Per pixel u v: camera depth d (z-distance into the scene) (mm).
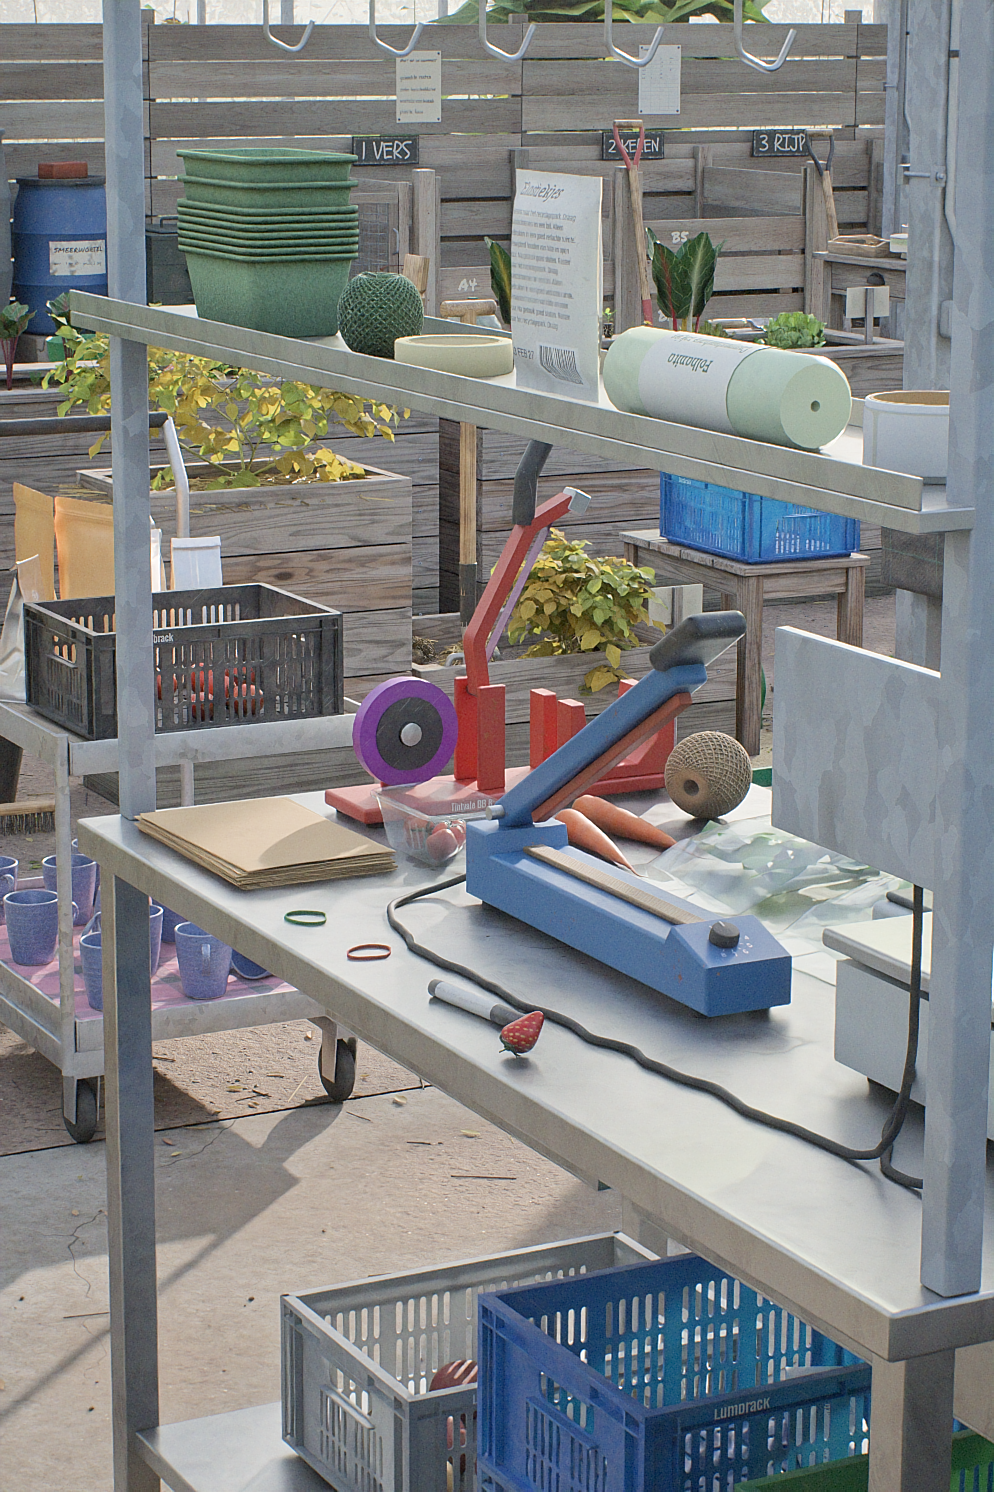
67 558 5306
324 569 6981
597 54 14391
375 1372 3216
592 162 14428
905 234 11620
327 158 2968
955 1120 2111
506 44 14177
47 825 6875
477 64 14132
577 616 7301
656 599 7294
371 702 3348
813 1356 3172
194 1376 4176
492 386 2481
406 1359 3481
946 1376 2156
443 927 2983
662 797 3471
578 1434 2852
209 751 4908
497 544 9004
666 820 3374
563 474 9058
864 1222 2270
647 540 7859
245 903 3060
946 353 6341
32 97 13248
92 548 5254
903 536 6202
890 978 2505
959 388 2023
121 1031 3387
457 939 2946
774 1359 3151
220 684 4930
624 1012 2736
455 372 2695
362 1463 3284
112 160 3225
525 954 2901
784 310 13937
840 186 15045
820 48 14909
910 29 13183
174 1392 4124
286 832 3241
